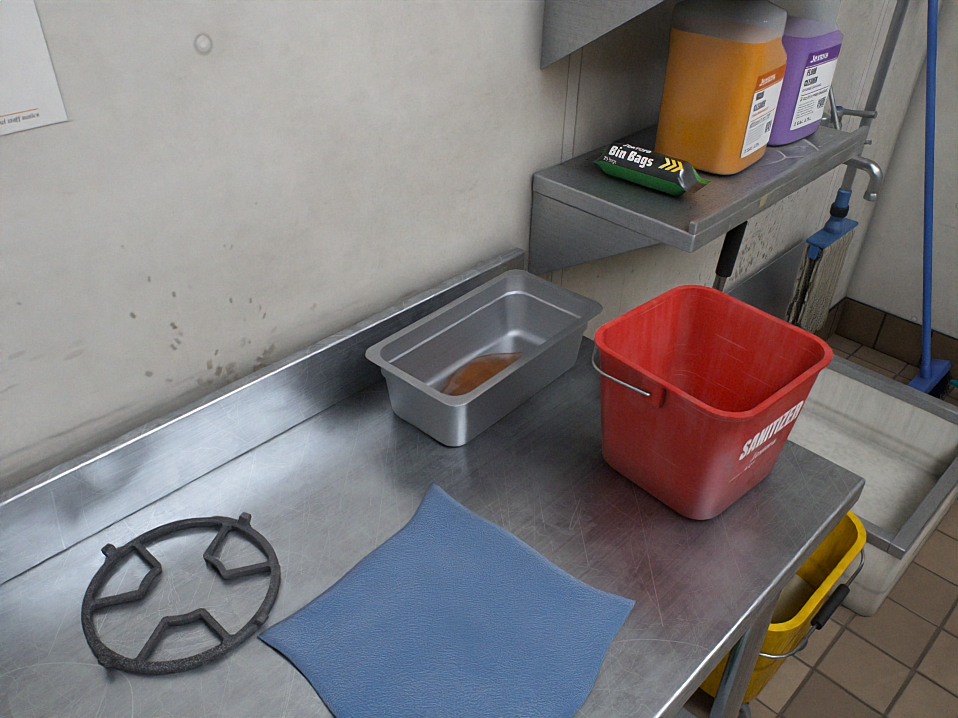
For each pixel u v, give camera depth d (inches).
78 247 32.16
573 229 50.47
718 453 34.92
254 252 38.27
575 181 49.88
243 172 36.04
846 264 106.81
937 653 73.46
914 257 104.06
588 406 45.17
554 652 32.25
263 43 34.14
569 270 58.82
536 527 37.77
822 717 68.22
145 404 37.51
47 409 34.14
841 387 93.61
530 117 48.50
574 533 37.52
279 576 34.74
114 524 37.52
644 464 38.72
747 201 47.22
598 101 52.70
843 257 87.53
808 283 86.93
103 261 33.14
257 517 38.00
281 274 39.98
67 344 33.55
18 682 31.01
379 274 44.91
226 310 38.53
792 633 61.23
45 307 32.23
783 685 70.52
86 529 36.57
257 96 34.97
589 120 52.87
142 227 33.72
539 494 39.52
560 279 58.46
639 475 39.43
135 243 33.80
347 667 31.59
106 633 32.79
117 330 34.89
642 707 30.55
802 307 86.42
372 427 43.39
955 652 73.58
